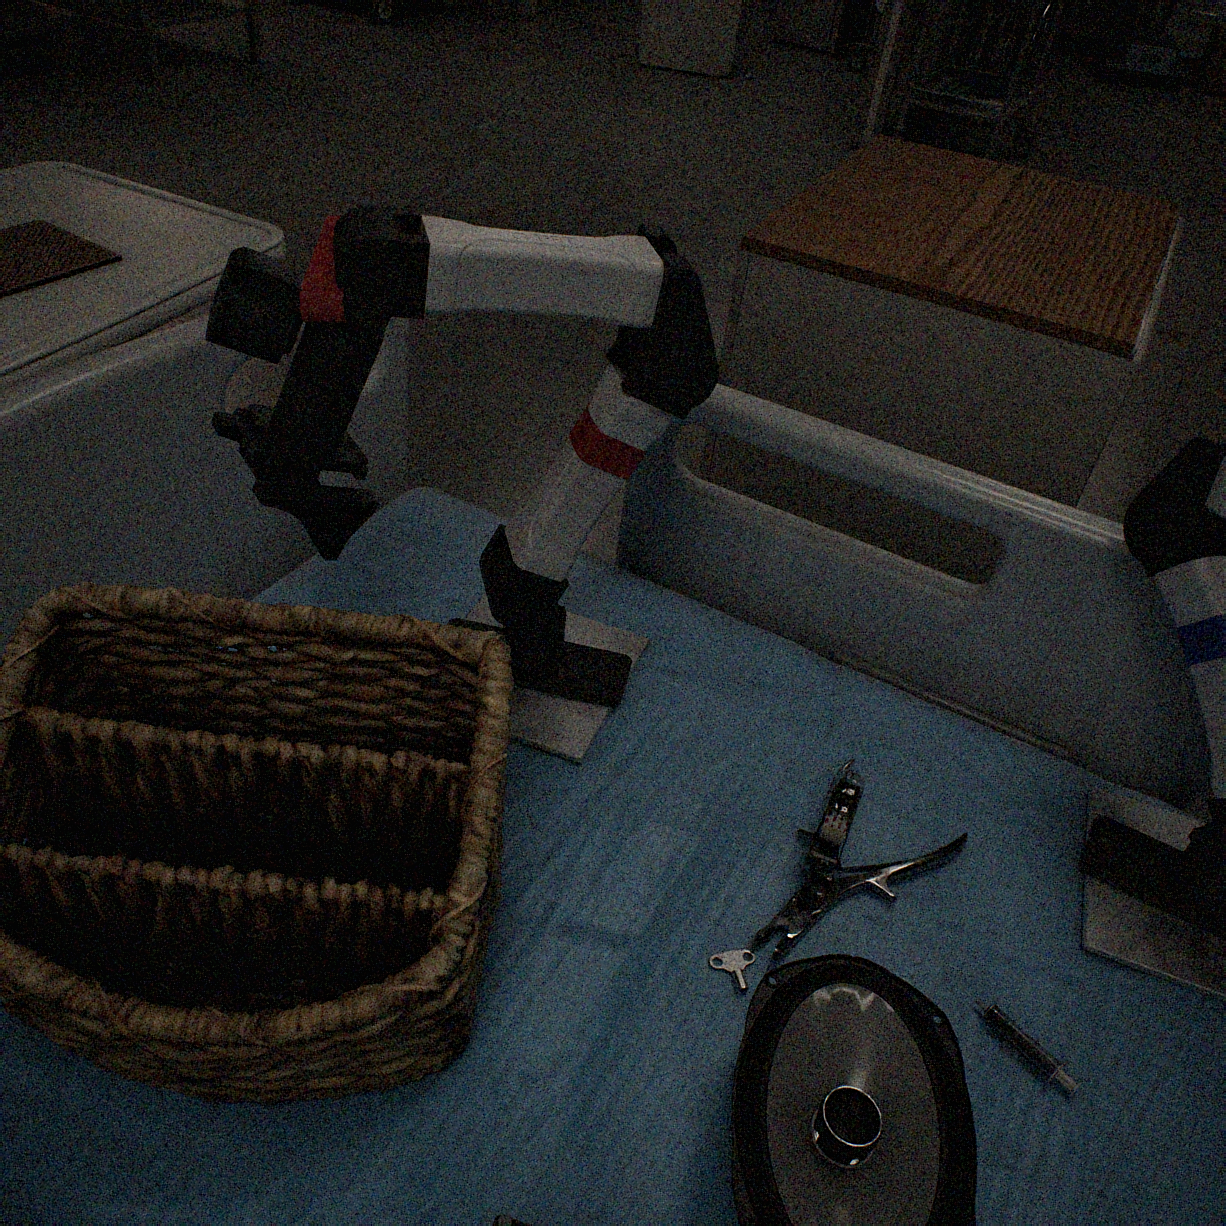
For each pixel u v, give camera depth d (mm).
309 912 686
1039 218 1857
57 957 752
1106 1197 722
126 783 746
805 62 6168
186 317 2965
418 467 2474
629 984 816
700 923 861
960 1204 640
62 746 715
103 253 1101
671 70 5728
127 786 748
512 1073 751
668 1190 701
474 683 748
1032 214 1870
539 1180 701
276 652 749
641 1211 689
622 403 855
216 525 1106
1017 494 998
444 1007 683
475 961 700
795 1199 639
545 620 977
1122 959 863
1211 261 4087
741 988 811
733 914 870
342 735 799
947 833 959
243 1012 652
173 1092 722
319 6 6203
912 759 1028
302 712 784
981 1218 706
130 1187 675
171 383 977
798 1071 709
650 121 4916
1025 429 1607
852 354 1677
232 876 683
